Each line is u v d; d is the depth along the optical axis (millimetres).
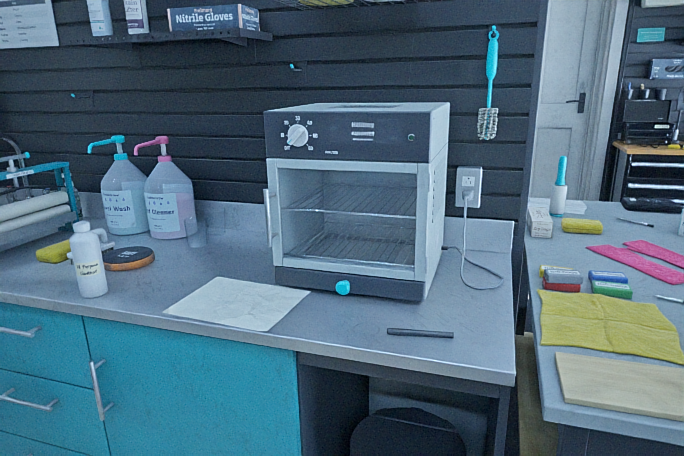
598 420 771
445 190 1445
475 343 942
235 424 1114
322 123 1039
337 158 1053
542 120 3689
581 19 3428
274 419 1071
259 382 1053
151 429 1212
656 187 3012
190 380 1117
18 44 1755
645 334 992
